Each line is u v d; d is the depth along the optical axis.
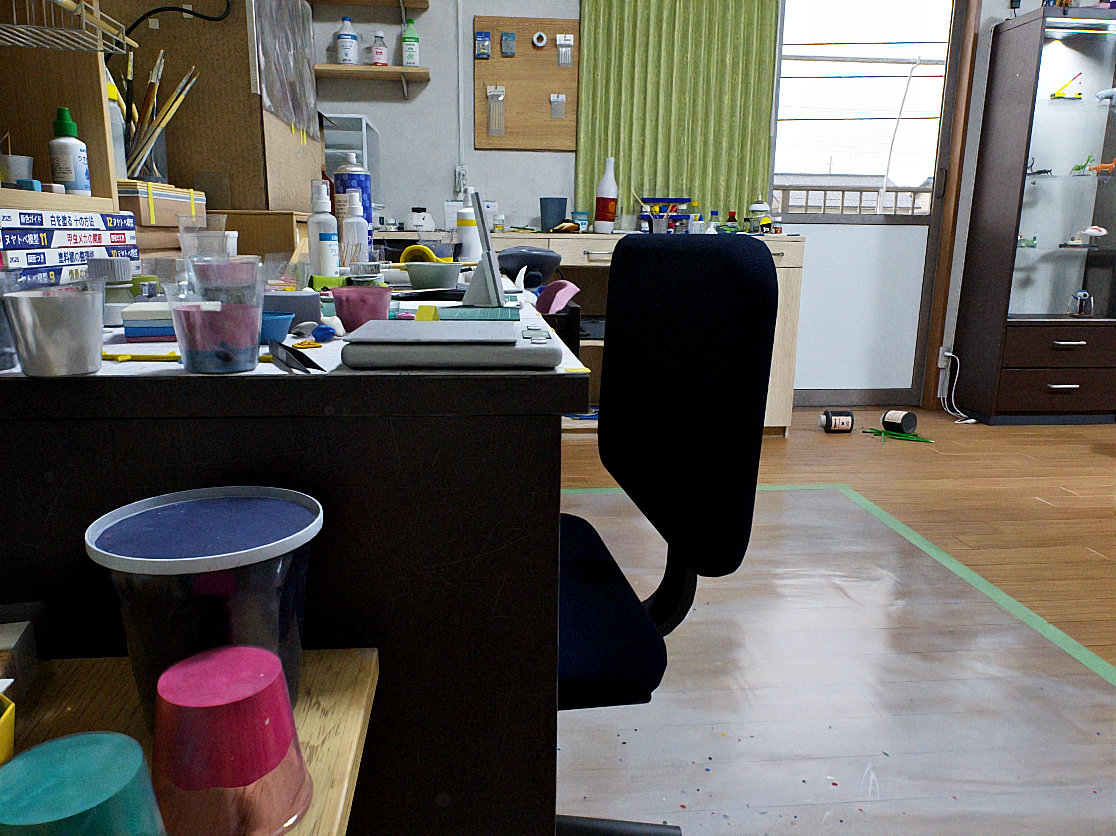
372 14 3.247
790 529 2.249
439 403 0.474
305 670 0.459
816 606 1.782
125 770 0.277
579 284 3.470
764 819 1.129
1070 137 3.602
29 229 0.657
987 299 3.513
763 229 3.208
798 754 1.271
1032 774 1.231
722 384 0.662
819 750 1.282
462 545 0.498
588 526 1.038
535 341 0.482
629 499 2.489
